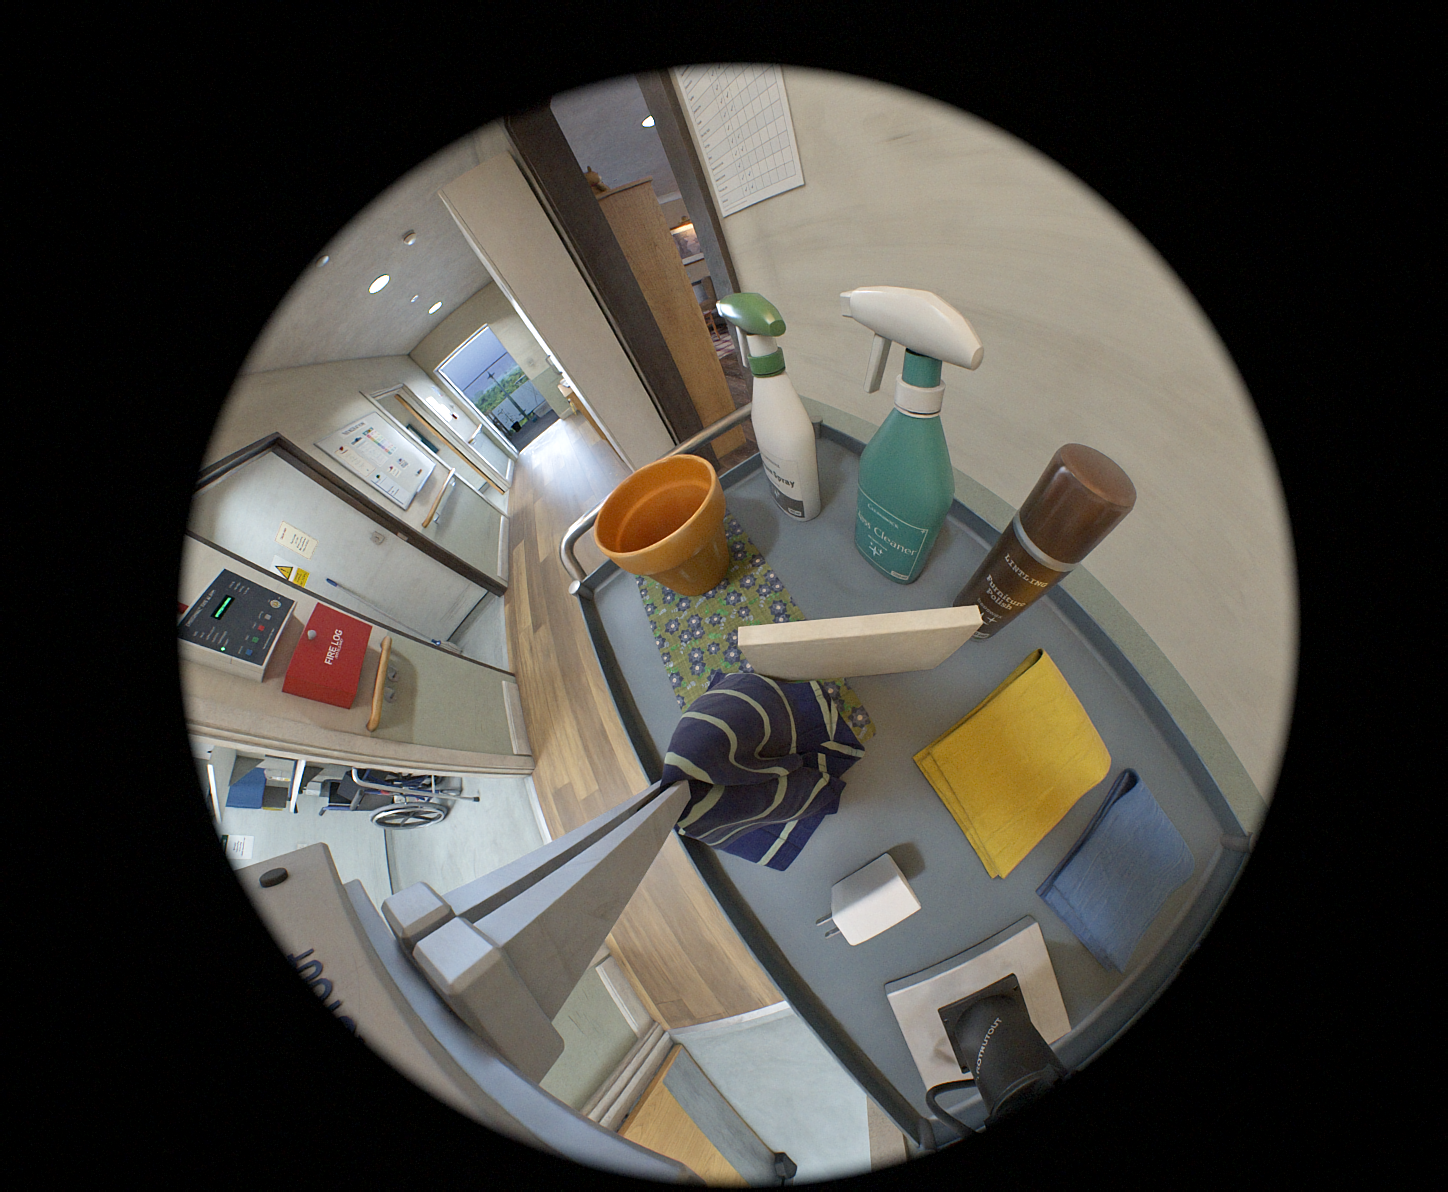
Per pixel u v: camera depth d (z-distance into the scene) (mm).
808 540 351
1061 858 136
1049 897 121
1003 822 168
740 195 186
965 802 188
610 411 1308
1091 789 148
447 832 1374
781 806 177
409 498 1351
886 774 229
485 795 1400
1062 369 130
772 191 162
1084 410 136
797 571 338
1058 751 168
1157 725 130
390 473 1205
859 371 353
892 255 166
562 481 2671
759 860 220
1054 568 125
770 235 232
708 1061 523
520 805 1301
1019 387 181
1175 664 139
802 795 199
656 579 309
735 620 334
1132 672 151
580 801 1221
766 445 285
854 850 209
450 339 1974
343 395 801
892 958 152
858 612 297
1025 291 105
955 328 84
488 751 1159
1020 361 160
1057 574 128
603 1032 501
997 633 241
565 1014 483
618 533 309
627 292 799
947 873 174
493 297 1912
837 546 336
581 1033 451
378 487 1070
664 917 901
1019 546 141
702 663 325
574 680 1521
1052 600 224
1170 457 85
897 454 176
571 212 427
